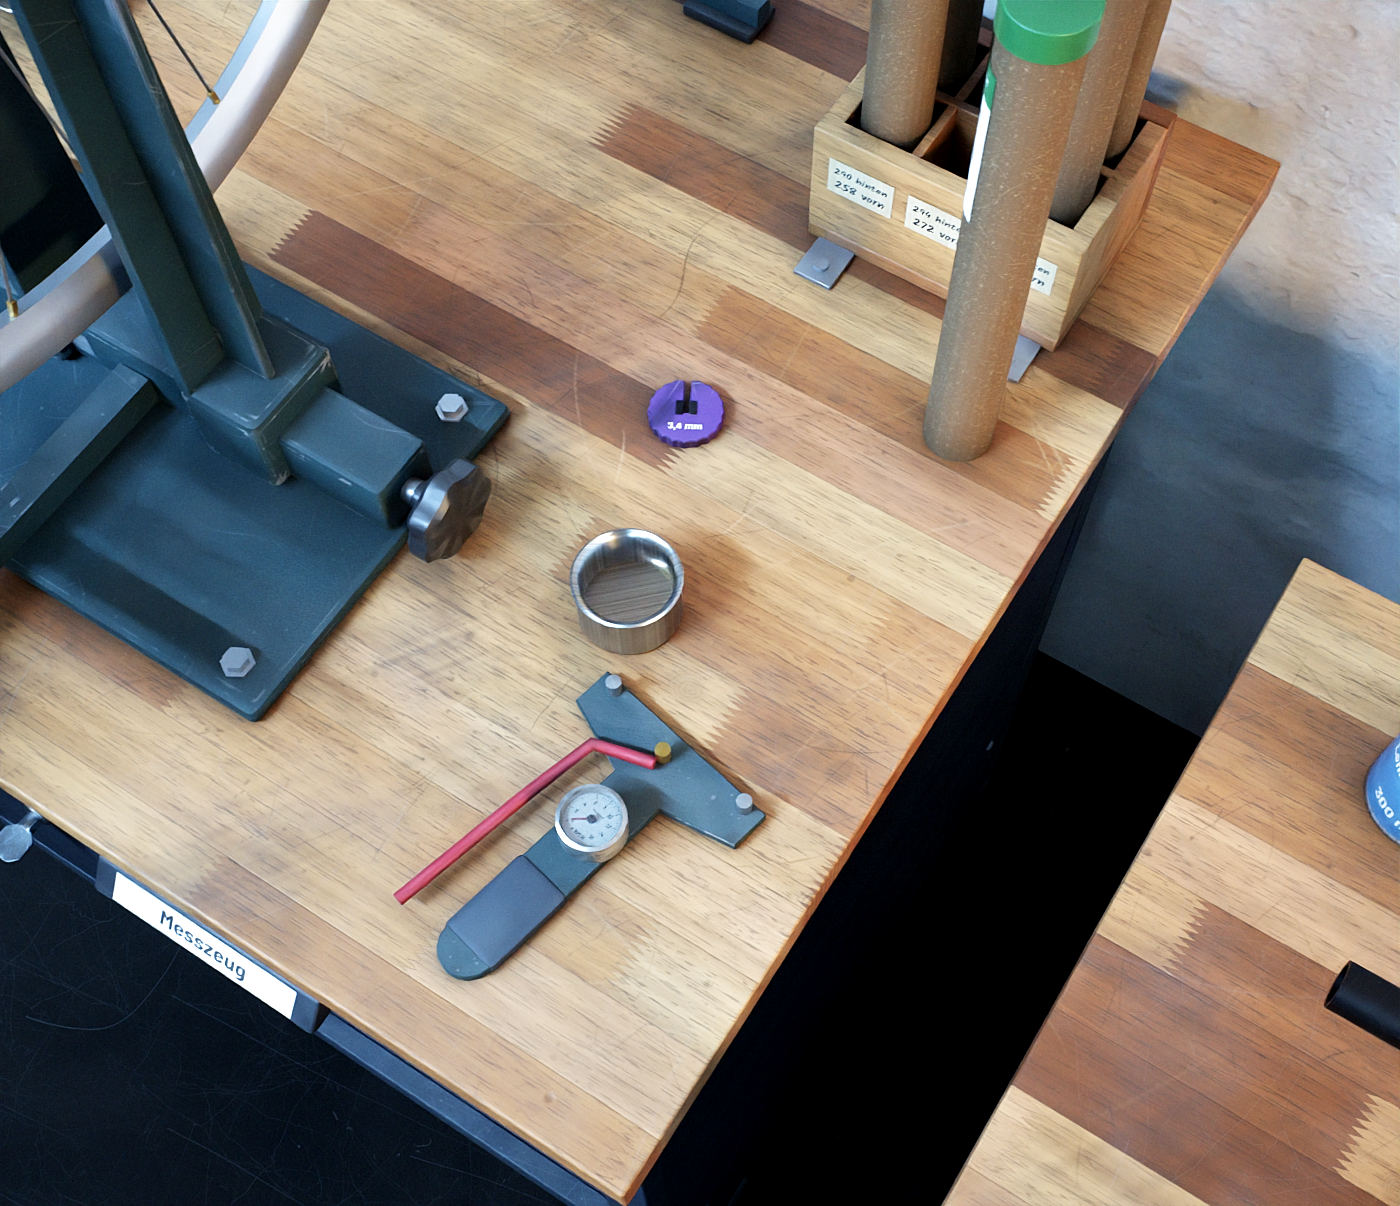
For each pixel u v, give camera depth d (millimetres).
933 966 1679
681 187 1044
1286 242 1178
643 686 896
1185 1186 783
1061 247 913
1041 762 1774
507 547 933
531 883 839
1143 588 1629
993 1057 1639
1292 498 1414
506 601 918
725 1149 1300
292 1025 1656
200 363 888
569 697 893
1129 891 845
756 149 1057
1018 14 678
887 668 900
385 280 1014
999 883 1716
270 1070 1637
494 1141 1391
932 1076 1632
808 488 949
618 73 1085
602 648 906
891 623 911
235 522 927
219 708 891
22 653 906
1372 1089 802
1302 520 1427
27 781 874
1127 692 1796
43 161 878
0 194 863
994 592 919
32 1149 1605
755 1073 1218
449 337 995
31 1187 1590
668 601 879
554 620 913
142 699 894
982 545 932
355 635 910
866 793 869
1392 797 835
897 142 946
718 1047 813
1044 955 1683
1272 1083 803
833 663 901
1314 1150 790
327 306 1005
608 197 1041
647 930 837
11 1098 1626
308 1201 1583
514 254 1022
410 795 869
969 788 1616
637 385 980
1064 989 824
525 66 1088
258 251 1024
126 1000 1667
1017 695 1557
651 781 865
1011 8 680
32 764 878
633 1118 798
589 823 837
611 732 877
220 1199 1584
